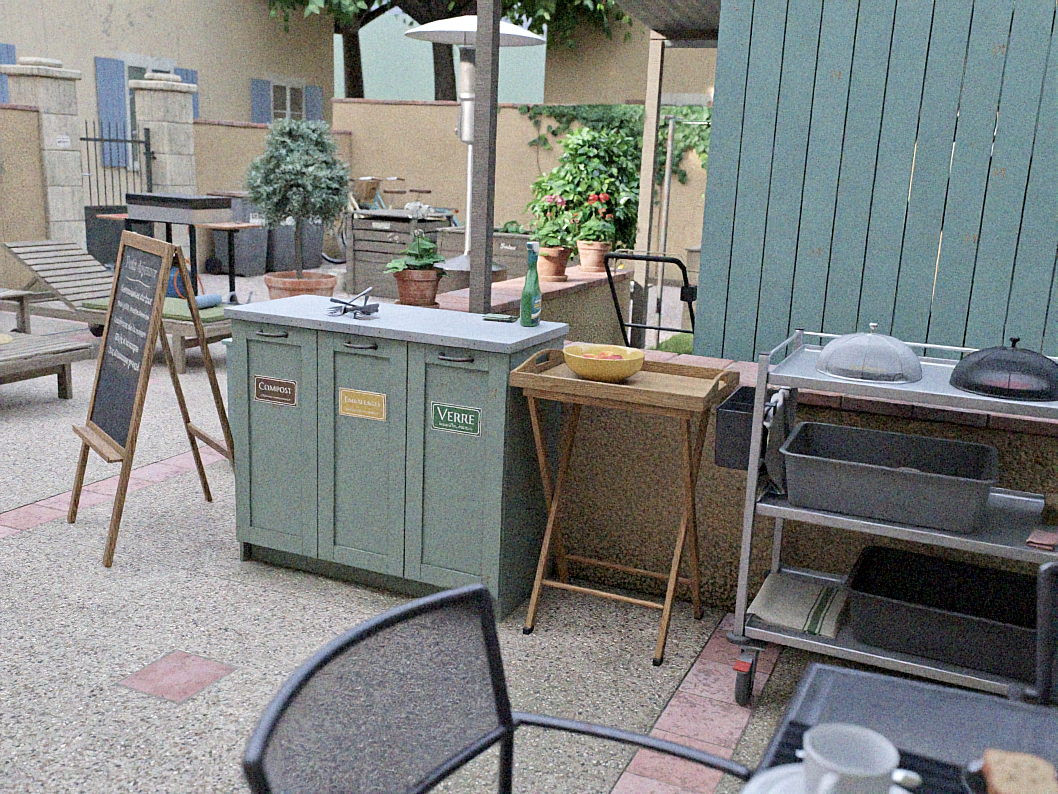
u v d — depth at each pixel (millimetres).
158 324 3509
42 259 7098
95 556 3679
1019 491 2961
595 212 6793
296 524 3539
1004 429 2989
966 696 1443
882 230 3637
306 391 3406
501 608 3289
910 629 2729
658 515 3486
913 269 3621
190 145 11068
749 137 3758
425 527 3329
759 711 2834
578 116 12395
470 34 6267
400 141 13501
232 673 2911
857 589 2899
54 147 9533
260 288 10602
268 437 3516
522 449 3275
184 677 2878
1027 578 2928
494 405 3133
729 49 3728
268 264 11848
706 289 3927
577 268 6435
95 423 3892
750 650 2851
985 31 3399
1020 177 3437
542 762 2550
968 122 3467
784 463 2879
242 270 11355
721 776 2533
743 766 1408
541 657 3078
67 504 4182
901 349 2726
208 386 6282
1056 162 3389
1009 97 3407
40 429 5216
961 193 3516
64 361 5540
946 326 3613
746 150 3771
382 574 3498
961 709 1453
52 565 3589
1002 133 3434
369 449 3359
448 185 13350
